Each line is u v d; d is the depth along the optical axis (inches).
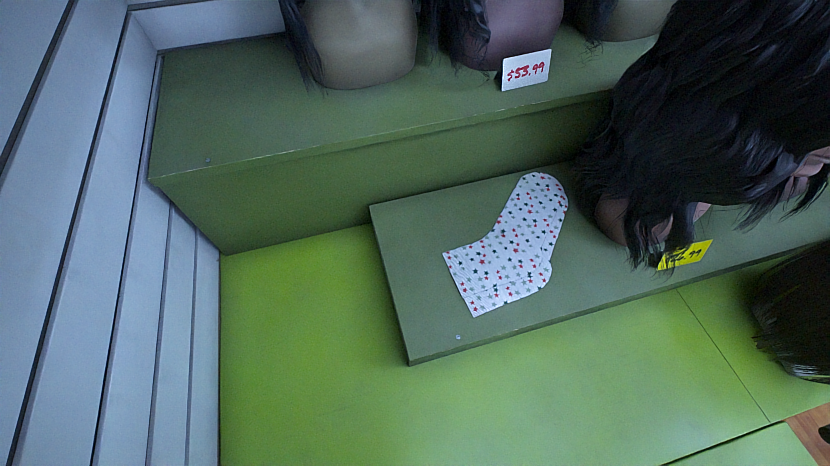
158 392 16.75
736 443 21.00
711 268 23.68
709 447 21.23
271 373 22.95
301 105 22.31
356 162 22.81
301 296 25.68
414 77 23.80
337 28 20.15
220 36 25.51
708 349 23.82
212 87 23.20
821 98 12.34
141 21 23.49
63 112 15.02
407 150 23.18
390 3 20.39
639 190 19.65
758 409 21.94
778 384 22.69
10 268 11.26
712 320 24.85
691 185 16.97
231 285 26.11
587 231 25.16
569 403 22.09
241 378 22.78
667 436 21.17
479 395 22.31
